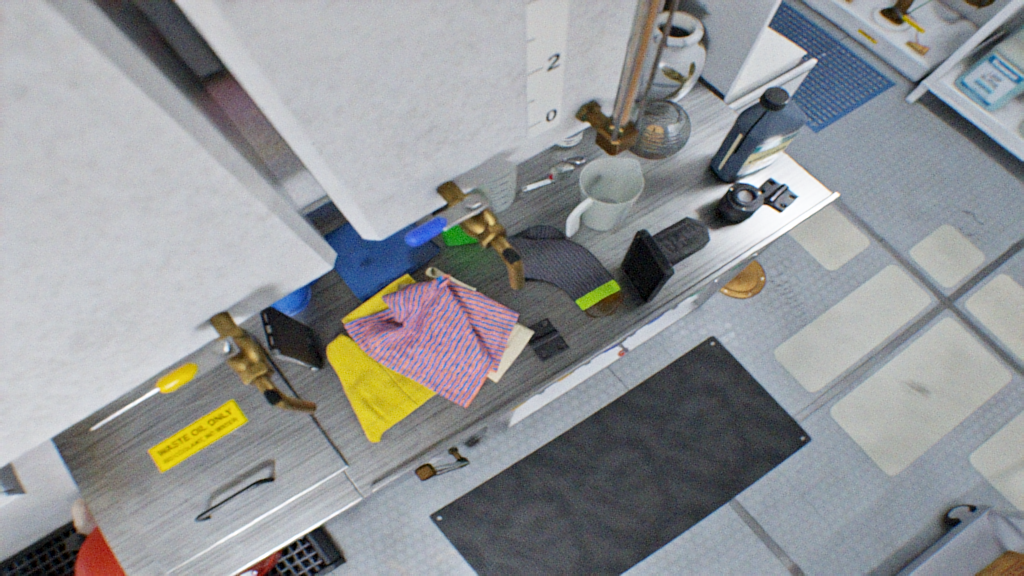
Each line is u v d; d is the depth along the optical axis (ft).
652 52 2.885
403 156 1.421
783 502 5.195
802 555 5.030
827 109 6.552
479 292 3.013
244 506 2.681
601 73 1.594
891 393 5.468
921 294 5.785
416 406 2.831
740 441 5.390
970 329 5.646
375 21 0.972
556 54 1.378
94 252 1.065
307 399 2.865
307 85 1.020
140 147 0.916
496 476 5.380
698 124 3.299
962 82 6.065
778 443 5.366
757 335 5.724
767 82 3.852
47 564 5.005
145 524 2.663
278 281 1.613
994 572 4.368
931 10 6.638
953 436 5.307
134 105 0.838
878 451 5.294
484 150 1.628
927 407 5.406
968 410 5.375
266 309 2.450
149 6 1.556
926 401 5.425
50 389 1.381
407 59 1.110
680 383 5.594
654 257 2.599
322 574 4.874
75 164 0.866
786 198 3.098
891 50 6.590
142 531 2.653
